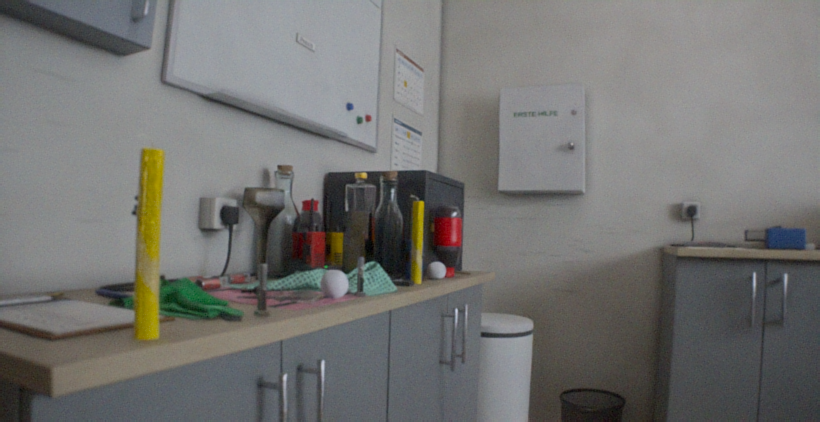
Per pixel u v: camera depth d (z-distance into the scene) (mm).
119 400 463
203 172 1095
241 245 1215
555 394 2190
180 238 1036
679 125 2037
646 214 2079
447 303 1385
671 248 1702
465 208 2403
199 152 1082
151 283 495
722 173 1960
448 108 2461
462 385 1530
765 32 1904
